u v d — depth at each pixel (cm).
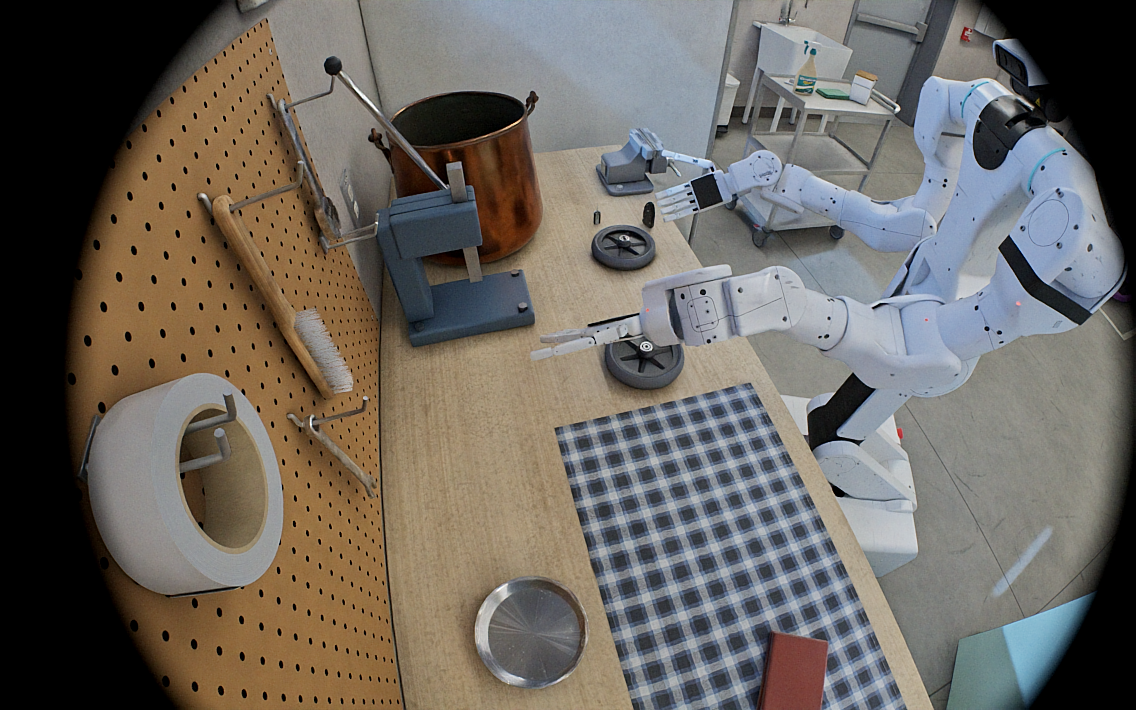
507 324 91.3
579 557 67.0
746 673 57.3
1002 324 50.7
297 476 39.8
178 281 25.5
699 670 57.6
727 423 81.5
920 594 144.9
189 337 26.4
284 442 38.7
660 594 63.9
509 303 92.2
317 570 38.8
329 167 70.6
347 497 51.3
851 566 66.4
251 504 23.8
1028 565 148.2
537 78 132.1
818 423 118.8
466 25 112.8
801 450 78.7
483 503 71.3
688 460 77.0
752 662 58.2
